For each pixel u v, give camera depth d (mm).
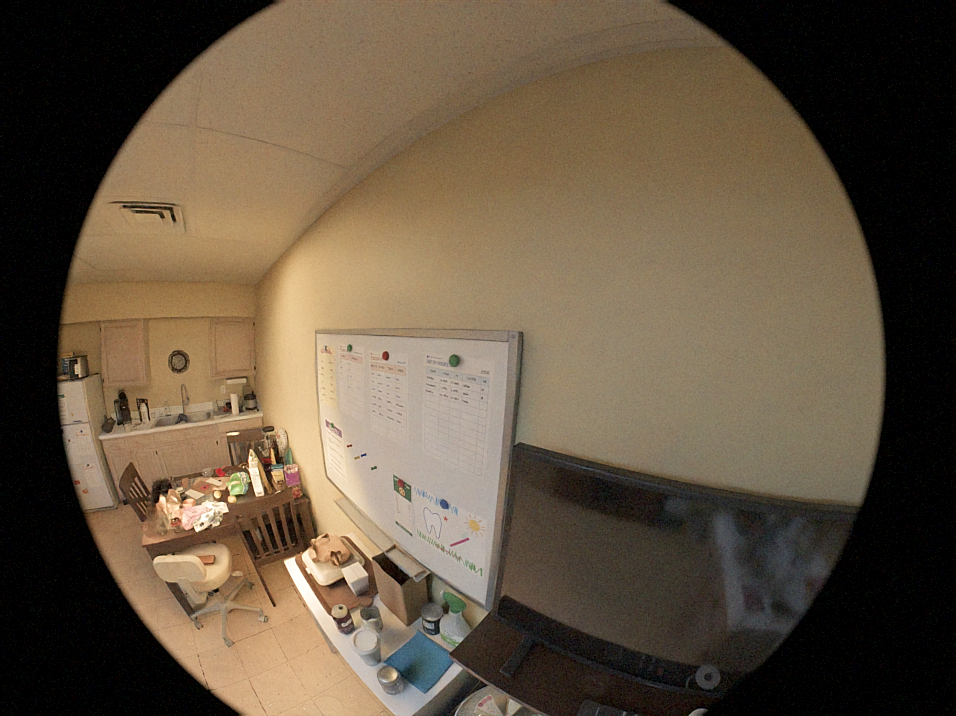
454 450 623
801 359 209
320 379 1155
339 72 356
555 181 429
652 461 366
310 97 413
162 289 1785
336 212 1029
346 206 962
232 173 633
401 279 730
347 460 1036
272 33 184
